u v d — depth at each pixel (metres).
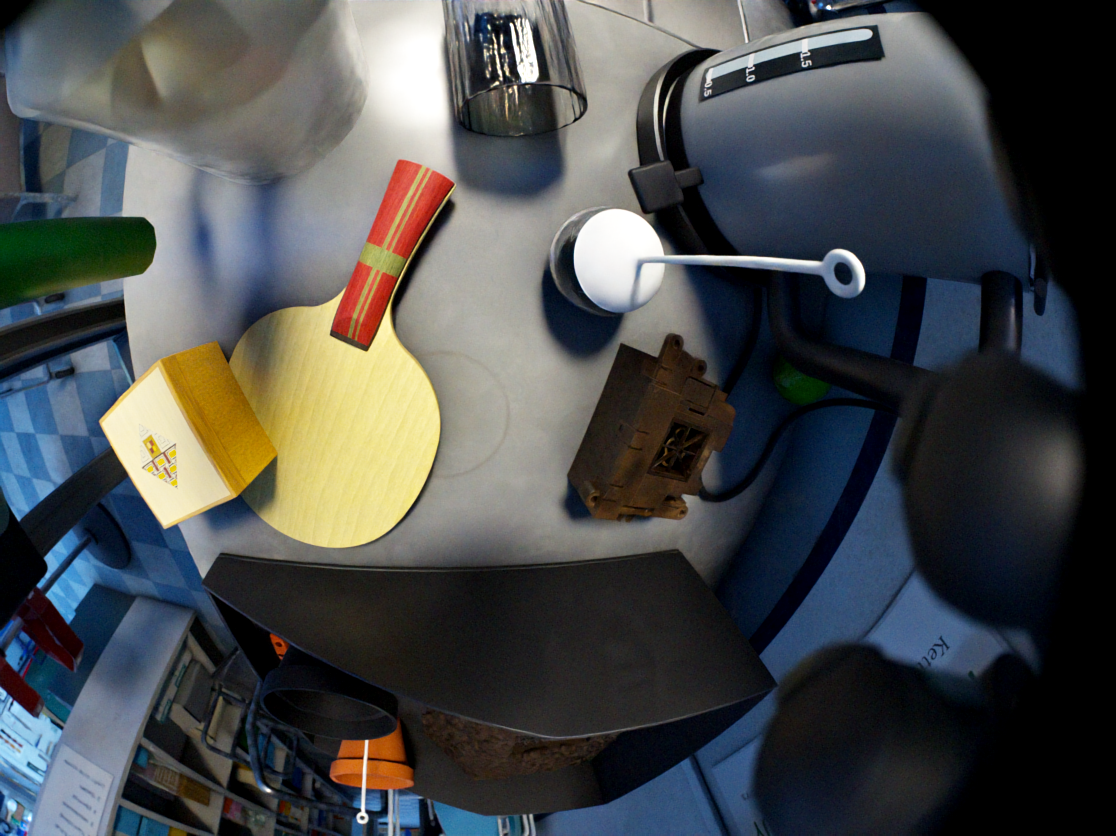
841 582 0.193
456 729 0.323
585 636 0.219
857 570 0.179
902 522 0.140
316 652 0.190
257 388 0.194
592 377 0.225
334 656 0.190
